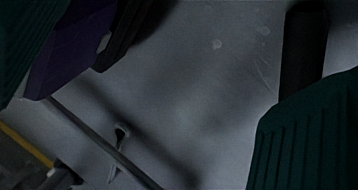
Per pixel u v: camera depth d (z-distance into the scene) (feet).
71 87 0.822
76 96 0.832
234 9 0.555
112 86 0.765
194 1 0.576
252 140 0.685
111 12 0.473
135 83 0.731
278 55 0.567
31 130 0.989
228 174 0.765
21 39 0.213
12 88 0.251
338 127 0.271
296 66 0.499
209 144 0.739
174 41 0.634
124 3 0.491
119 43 0.564
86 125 0.819
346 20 0.500
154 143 0.811
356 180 0.243
